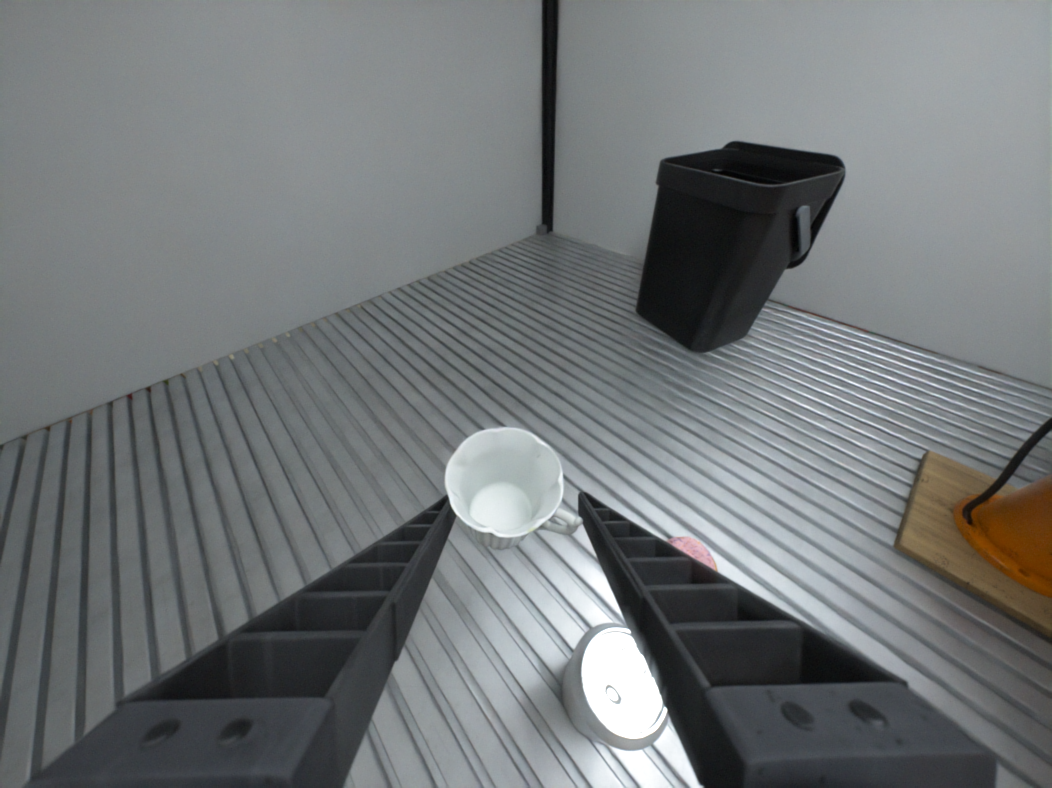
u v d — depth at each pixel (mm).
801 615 371
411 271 945
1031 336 558
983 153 505
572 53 854
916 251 603
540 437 563
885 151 571
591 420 584
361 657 72
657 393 606
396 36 671
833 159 517
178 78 522
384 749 305
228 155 599
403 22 667
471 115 843
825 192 500
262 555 436
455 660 357
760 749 52
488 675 337
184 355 700
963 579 367
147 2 473
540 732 316
